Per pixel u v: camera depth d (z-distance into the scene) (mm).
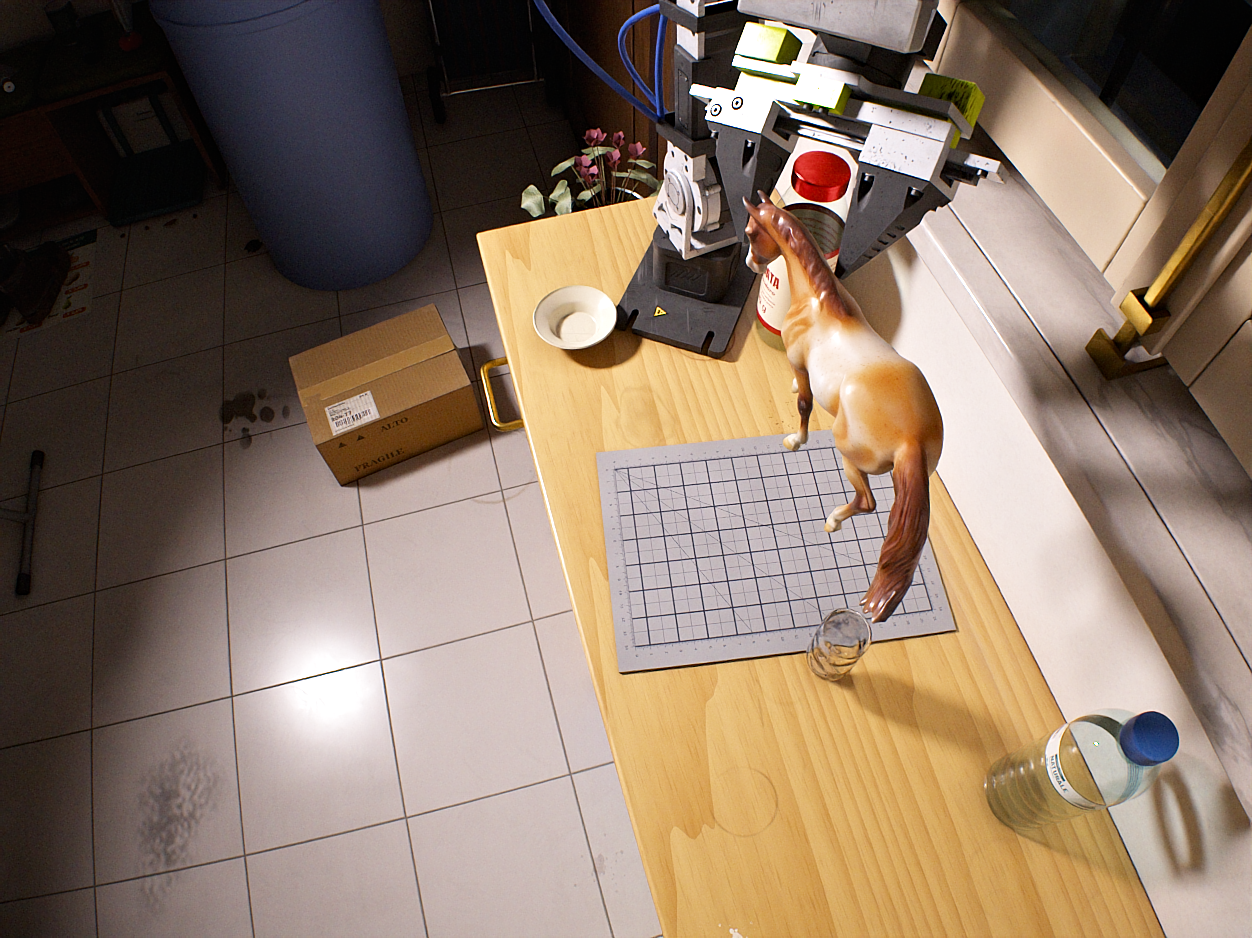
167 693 1474
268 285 2035
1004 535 686
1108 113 555
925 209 414
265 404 1834
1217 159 427
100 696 1467
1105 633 575
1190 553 477
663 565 725
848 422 399
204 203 2217
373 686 1487
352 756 1418
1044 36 789
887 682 668
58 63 1872
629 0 1355
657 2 1213
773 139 460
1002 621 694
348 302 1996
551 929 1267
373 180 1805
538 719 1455
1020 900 573
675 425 807
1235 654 441
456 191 2210
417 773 1403
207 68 1467
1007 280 599
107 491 1713
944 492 763
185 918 1260
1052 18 771
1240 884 467
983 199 648
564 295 873
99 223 2192
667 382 835
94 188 2110
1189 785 508
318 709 1463
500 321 881
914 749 638
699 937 567
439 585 1595
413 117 2399
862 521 745
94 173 2125
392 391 1637
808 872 590
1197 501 496
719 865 595
